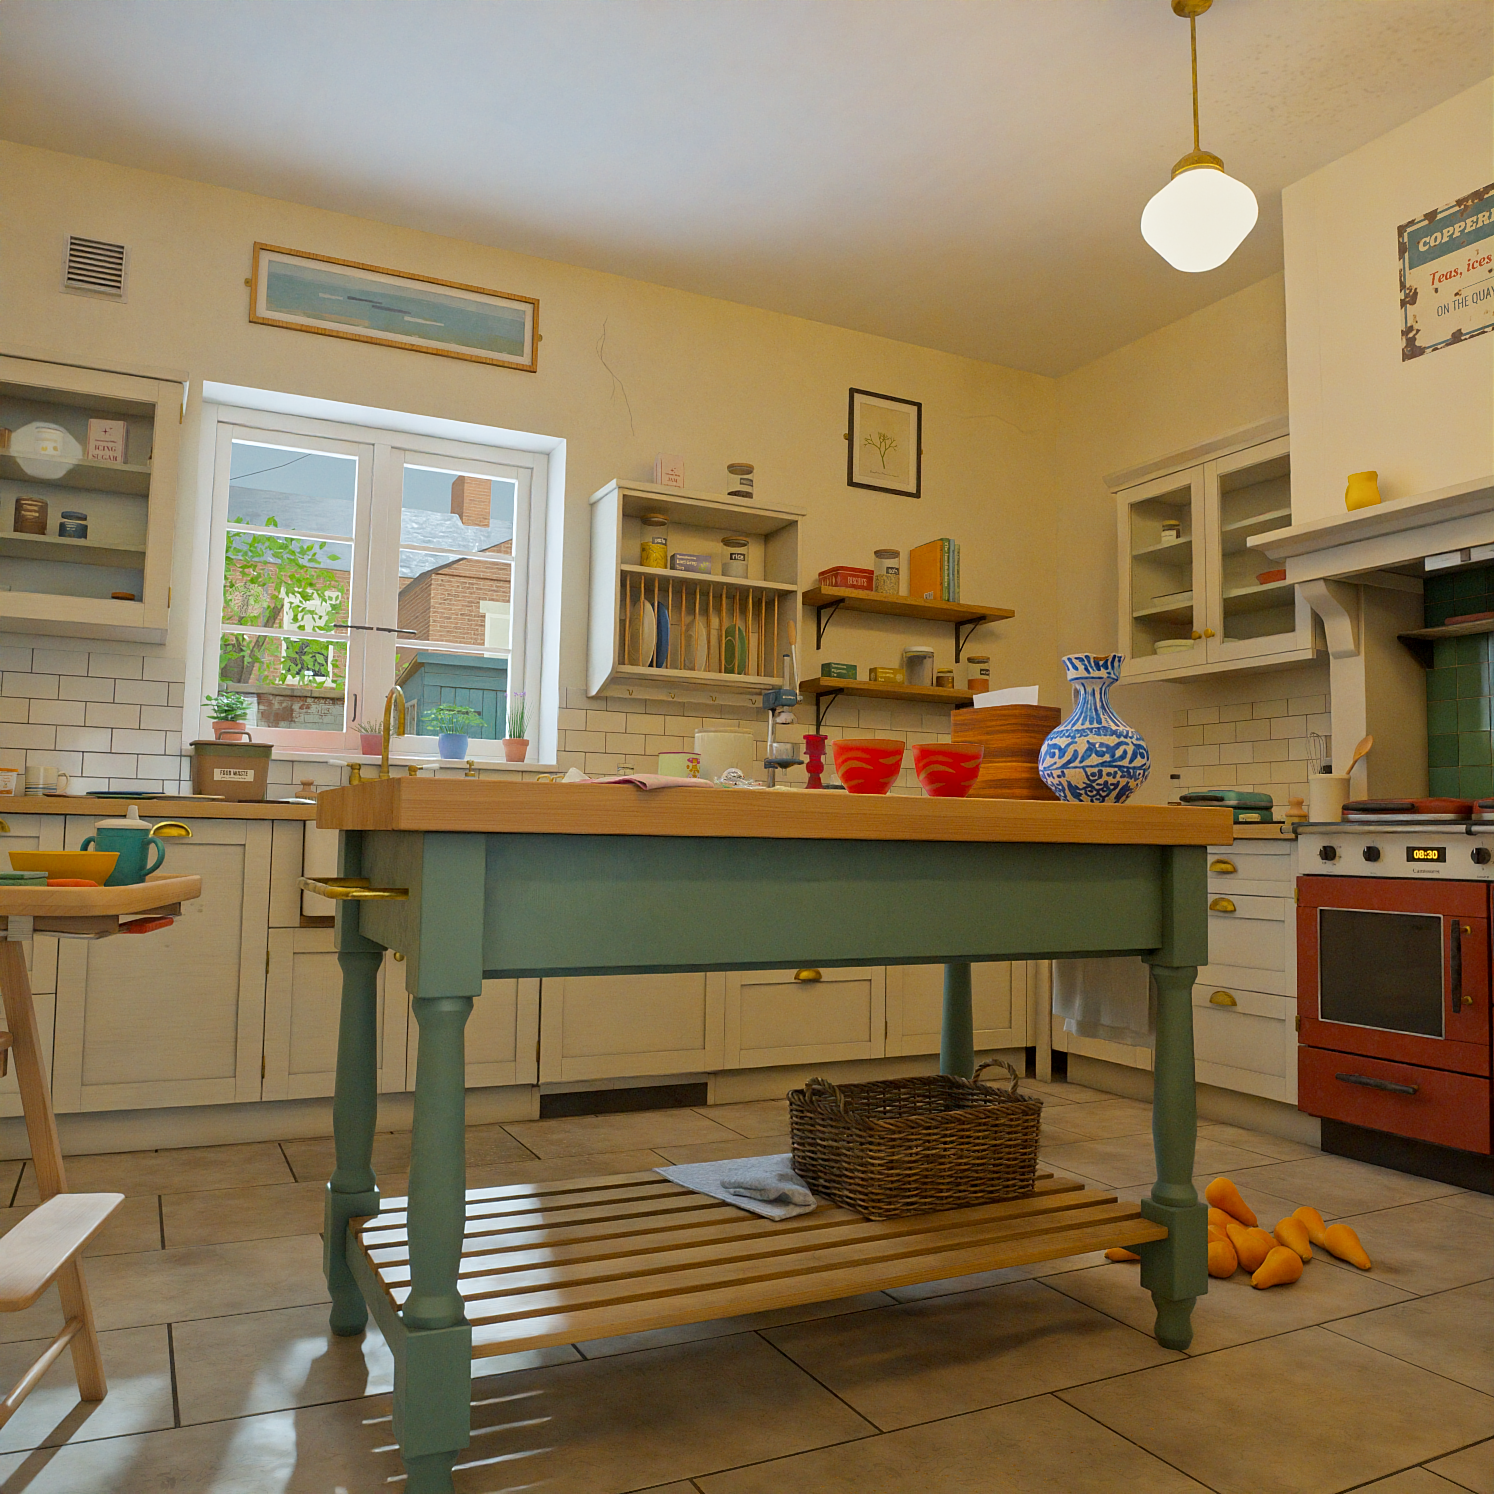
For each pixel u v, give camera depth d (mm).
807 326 4849
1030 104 3383
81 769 3605
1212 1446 1690
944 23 3048
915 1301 2238
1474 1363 1964
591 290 4443
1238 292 4503
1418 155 3357
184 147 3657
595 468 4408
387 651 4262
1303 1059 3344
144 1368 1867
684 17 3047
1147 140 3542
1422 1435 1717
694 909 1688
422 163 3745
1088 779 2070
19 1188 2777
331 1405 1768
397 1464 1605
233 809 3210
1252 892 3587
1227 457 4098
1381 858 3182
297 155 3702
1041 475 5341
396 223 4123
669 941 1668
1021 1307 2209
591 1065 3630
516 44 3162
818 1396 1838
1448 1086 2964
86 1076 3051
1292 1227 2512
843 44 3142
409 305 4132
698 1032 3799
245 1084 3210
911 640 4978
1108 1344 2045
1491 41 3032
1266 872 3556
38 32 3106
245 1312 2106
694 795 1640
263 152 3685
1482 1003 2900
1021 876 1944
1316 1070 3305
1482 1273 2392
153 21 3068
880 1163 2042
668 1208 2092
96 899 1361
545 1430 1713
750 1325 2111
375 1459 1616
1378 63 3143
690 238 4204
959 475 5140
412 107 3449
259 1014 3237
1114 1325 2127
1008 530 5239
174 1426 1687
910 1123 2062
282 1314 2102
